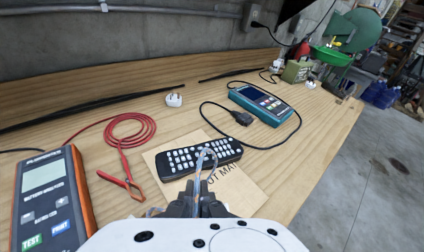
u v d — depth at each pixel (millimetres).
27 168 237
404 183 1523
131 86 537
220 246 58
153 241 59
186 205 115
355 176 1521
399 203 1322
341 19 1238
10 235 170
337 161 1656
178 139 391
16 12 274
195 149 339
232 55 765
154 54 547
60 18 340
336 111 639
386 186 1465
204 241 59
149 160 333
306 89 772
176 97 508
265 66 957
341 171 1551
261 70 887
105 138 359
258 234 67
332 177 1477
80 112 421
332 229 1096
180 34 564
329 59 1057
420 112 2978
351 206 1256
